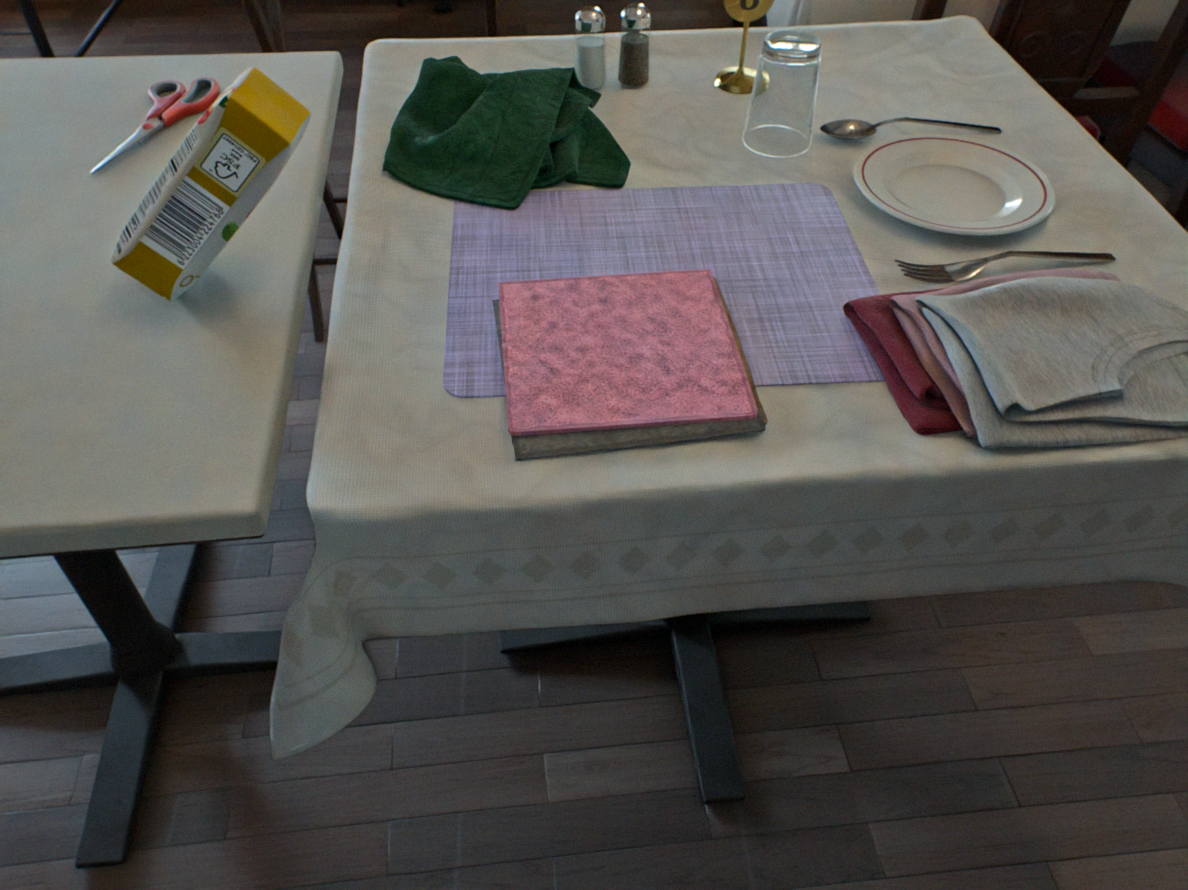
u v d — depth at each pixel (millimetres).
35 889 1182
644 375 719
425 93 978
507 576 698
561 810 1254
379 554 665
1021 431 672
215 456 672
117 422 696
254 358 749
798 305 801
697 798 1267
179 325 777
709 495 646
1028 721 1354
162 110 1022
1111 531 741
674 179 951
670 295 792
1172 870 1212
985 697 1379
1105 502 713
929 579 764
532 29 3080
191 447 678
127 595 1255
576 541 675
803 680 1395
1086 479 682
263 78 717
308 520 1602
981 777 1294
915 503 687
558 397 702
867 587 760
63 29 3017
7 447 676
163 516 634
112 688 1376
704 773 1270
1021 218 874
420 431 691
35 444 679
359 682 695
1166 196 2372
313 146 991
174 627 1408
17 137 994
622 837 1230
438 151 940
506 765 1297
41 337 764
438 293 811
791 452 676
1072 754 1319
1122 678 1405
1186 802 1275
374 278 820
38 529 626
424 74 984
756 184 946
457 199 914
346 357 740
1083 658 1428
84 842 1202
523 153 940
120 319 781
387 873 1196
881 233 884
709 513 666
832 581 748
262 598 1489
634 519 661
